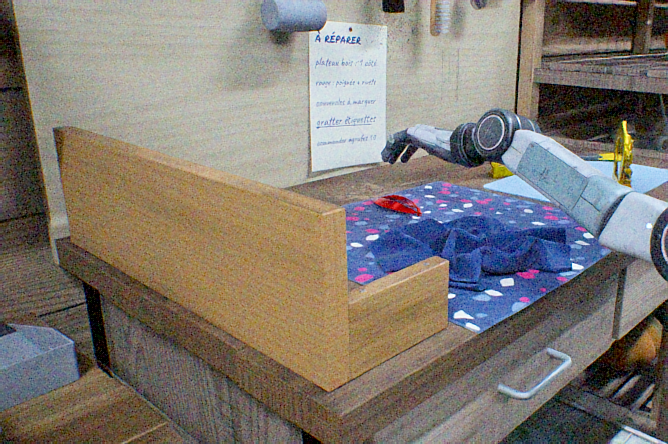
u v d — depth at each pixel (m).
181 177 0.614
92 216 0.788
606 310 0.936
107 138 0.750
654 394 1.667
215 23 0.990
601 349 0.953
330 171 1.240
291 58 1.114
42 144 0.837
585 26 1.978
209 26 0.983
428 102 1.424
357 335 0.540
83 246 0.832
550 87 1.886
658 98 2.572
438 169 1.320
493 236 0.847
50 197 0.858
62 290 0.925
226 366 0.618
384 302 0.559
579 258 0.839
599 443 1.436
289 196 0.525
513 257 0.759
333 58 1.185
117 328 0.844
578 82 1.617
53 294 0.917
